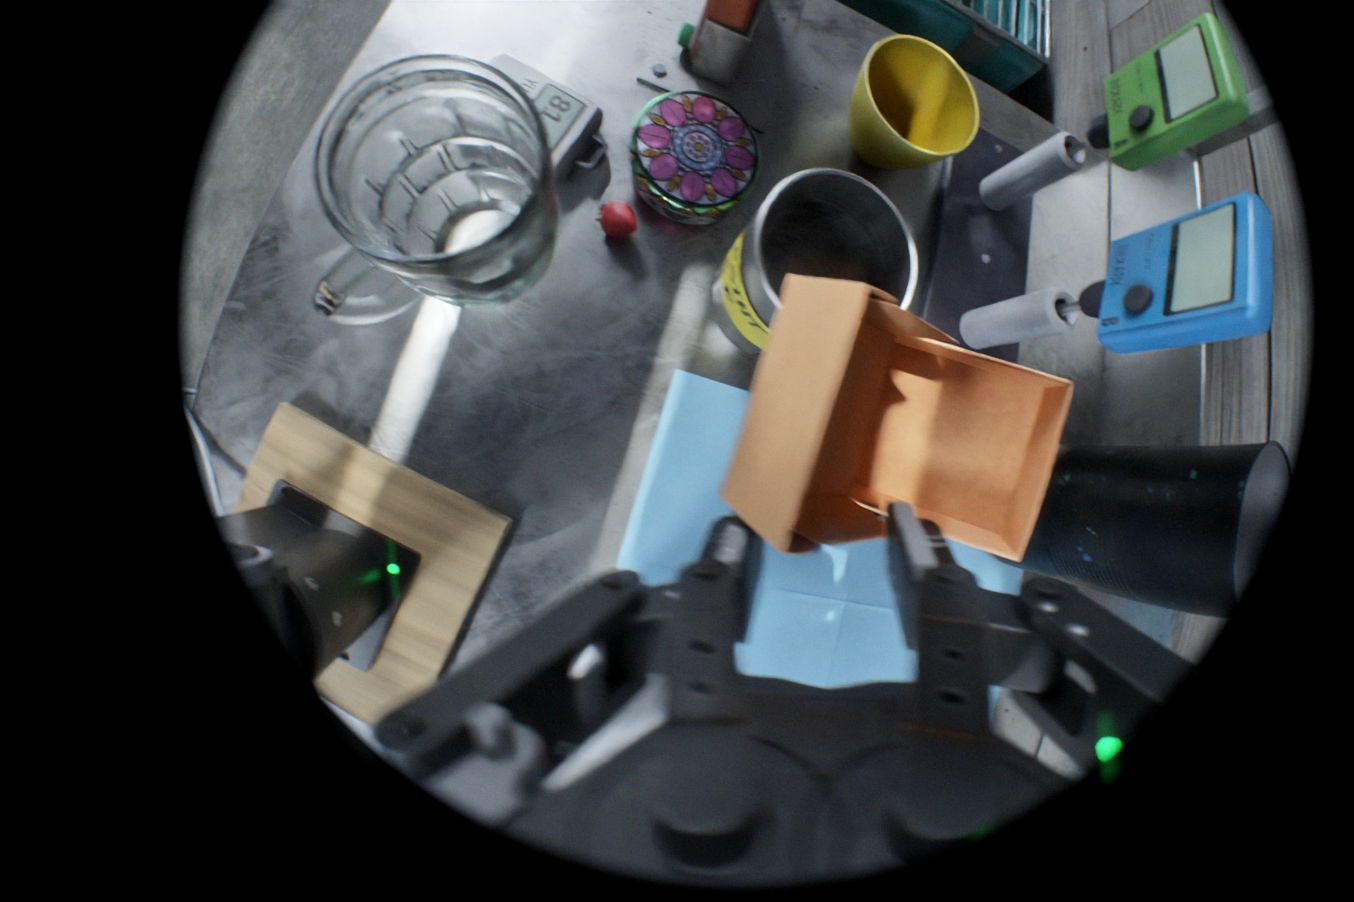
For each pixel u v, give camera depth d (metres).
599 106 0.353
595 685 0.095
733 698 0.064
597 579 0.103
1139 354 0.419
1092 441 0.433
